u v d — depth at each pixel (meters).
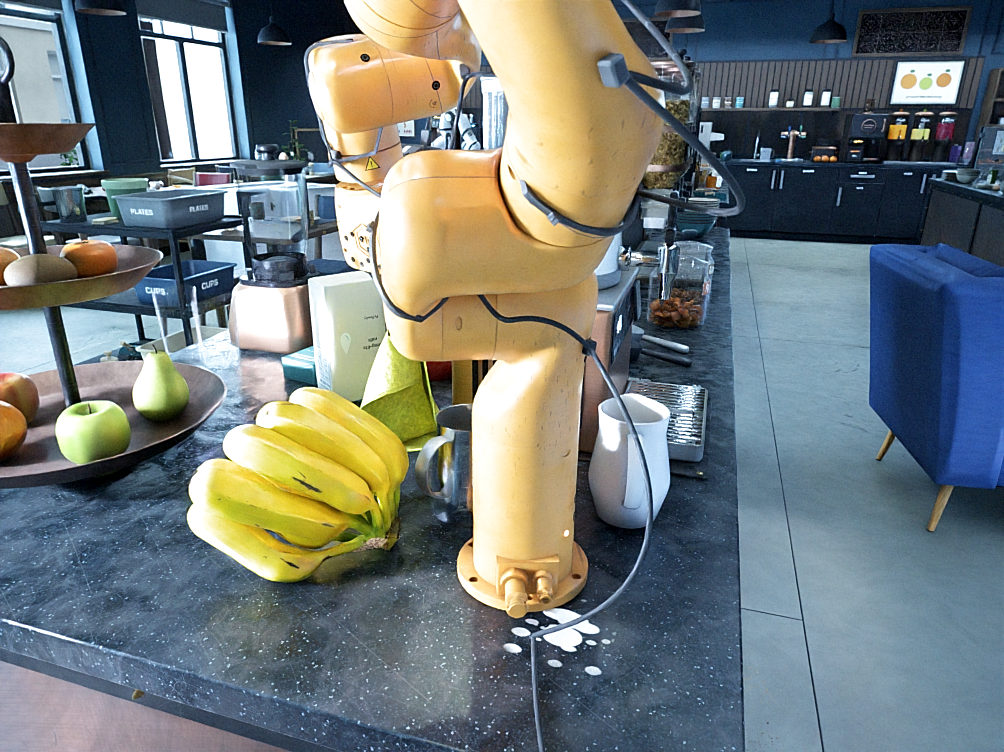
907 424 2.343
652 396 0.993
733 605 0.605
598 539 0.700
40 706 0.655
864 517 2.388
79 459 0.737
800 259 6.970
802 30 7.898
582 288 0.521
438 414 0.730
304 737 0.508
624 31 0.291
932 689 1.661
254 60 7.850
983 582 2.052
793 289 5.695
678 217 2.552
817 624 1.874
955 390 2.059
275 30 6.940
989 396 2.042
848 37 7.786
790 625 1.870
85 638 0.561
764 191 7.970
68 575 0.639
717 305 1.609
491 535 0.596
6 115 0.706
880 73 7.795
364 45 0.590
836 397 3.440
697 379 1.141
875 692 1.651
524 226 0.408
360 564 0.658
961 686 1.670
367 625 0.578
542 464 0.561
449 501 0.713
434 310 0.476
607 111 0.308
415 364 0.847
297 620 0.583
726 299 1.665
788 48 7.999
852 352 4.124
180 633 0.567
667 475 0.705
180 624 0.578
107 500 0.765
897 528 2.324
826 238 7.998
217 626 0.576
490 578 0.612
